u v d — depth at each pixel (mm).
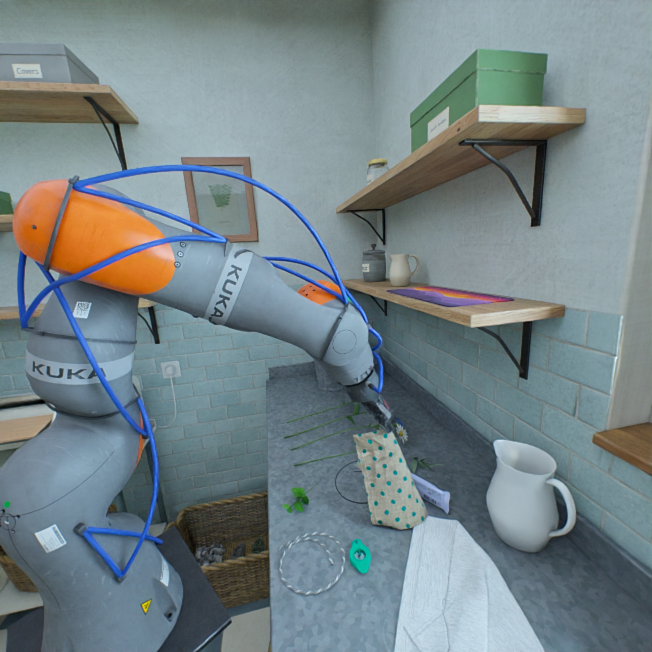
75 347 437
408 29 1129
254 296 477
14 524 441
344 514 767
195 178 1413
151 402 1578
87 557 500
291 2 1357
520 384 779
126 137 1334
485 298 753
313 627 538
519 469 712
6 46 1032
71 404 466
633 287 534
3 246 1324
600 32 529
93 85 1071
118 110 1208
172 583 654
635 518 552
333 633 527
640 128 489
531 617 532
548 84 630
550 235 660
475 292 883
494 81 581
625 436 562
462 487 829
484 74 574
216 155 1417
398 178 894
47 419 1157
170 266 420
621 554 561
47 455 477
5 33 1190
